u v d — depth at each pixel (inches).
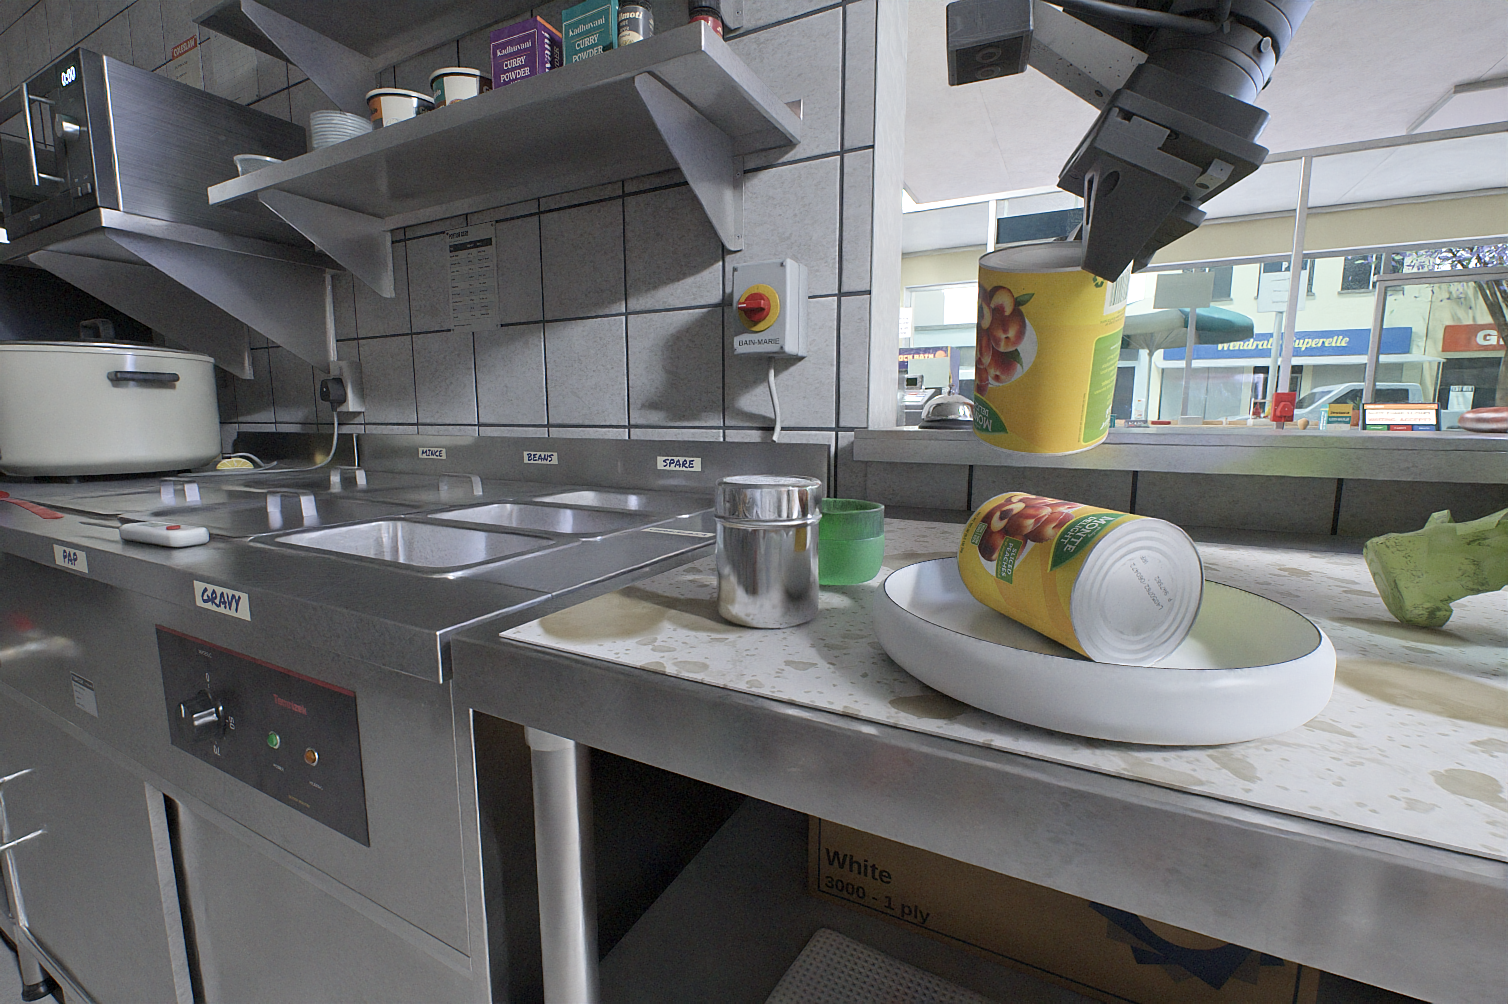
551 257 47.34
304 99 58.82
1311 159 97.22
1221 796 8.68
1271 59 11.43
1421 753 9.70
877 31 34.75
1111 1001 18.31
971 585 15.21
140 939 31.00
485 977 17.61
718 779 12.04
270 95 61.34
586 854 16.51
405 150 41.22
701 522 31.30
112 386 47.87
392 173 45.15
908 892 20.84
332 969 23.79
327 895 23.25
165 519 30.54
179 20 67.25
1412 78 129.35
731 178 39.46
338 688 19.26
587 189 45.09
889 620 12.35
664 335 43.57
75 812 33.27
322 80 50.13
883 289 38.32
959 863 19.89
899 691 11.97
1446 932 7.37
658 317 43.62
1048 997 18.62
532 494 40.41
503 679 14.54
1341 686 12.14
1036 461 30.83
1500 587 14.90
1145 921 17.60
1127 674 9.34
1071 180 13.02
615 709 13.04
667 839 25.25
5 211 53.55
